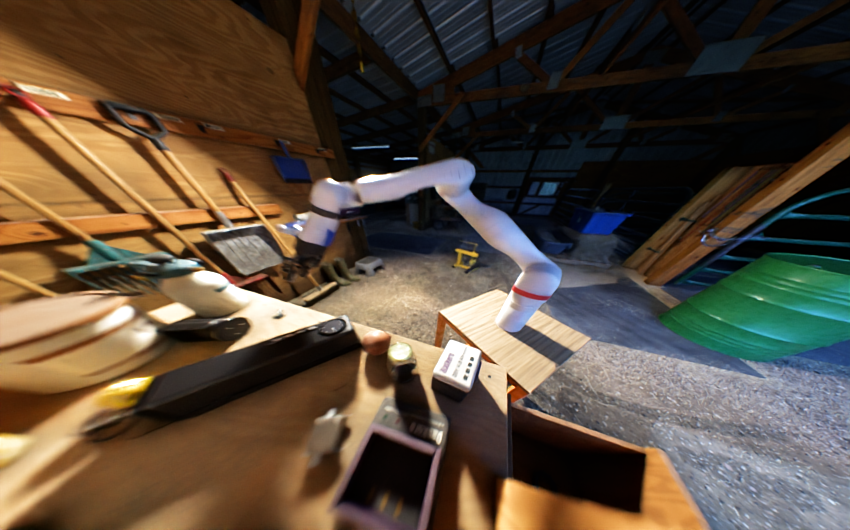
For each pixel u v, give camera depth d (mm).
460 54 2394
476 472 261
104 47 707
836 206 2985
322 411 327
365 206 6589
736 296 1192
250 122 1143
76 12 650
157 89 831
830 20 2229
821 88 2853
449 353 330
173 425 304
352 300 1790
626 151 5416
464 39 2180
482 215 439
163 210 942
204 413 320
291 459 269
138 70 780
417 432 280
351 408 332
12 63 592
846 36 2323
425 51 2242
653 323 1570
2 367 278
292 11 1168
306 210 1644
